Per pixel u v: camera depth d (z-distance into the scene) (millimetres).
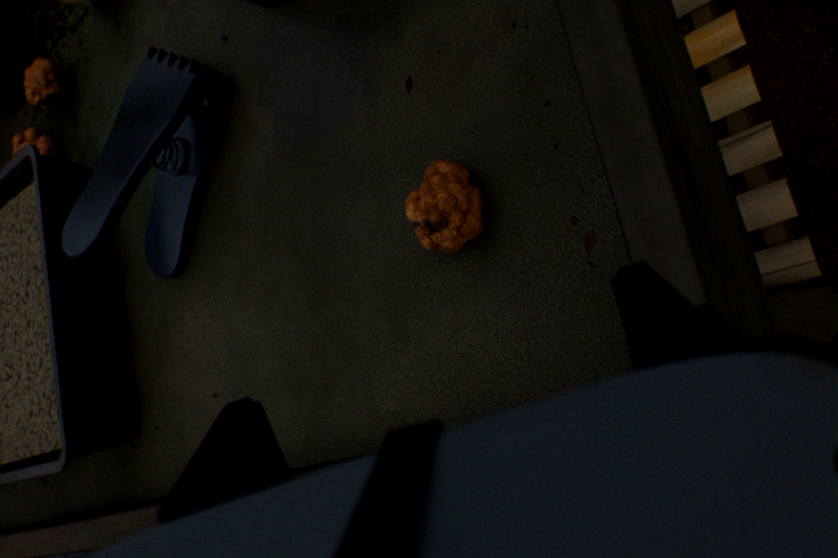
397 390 361
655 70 268
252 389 445
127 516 471
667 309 107
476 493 59
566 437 62
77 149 605
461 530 55
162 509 107
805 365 61
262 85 440
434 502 60
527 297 312
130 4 543
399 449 69
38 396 540
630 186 245
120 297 555
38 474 503
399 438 72
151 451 523
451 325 338
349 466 72
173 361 502
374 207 373
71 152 613
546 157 306
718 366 65
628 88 246
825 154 903
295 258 419
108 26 569
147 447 527
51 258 500
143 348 537
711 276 240
